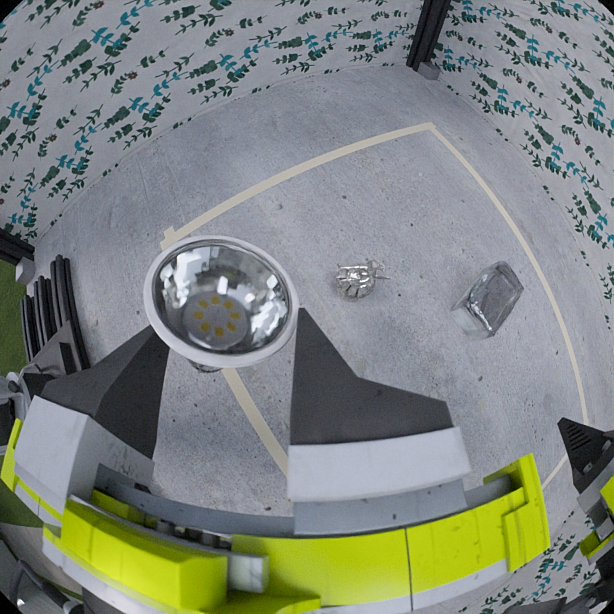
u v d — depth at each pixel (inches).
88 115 8.04
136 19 4.28
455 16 7.97
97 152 10.92
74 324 10.51
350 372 2.65
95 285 11.45
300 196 12.41
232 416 10.37
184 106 12.42
